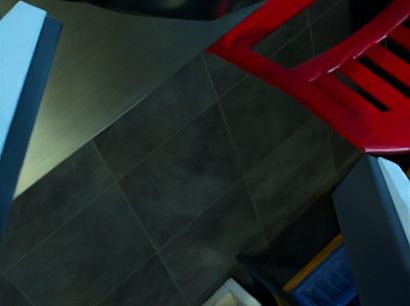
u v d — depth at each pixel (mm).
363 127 943
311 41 1932
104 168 1658
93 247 1779
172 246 2003
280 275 2535
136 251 1905
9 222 1550
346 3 1947
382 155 2573
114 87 463
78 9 413
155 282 2040
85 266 1797
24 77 56
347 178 82
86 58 435
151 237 1916
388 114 989
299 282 2201
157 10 301
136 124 1652
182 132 1775
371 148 931
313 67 1043
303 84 990
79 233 1718
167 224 1933
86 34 426
